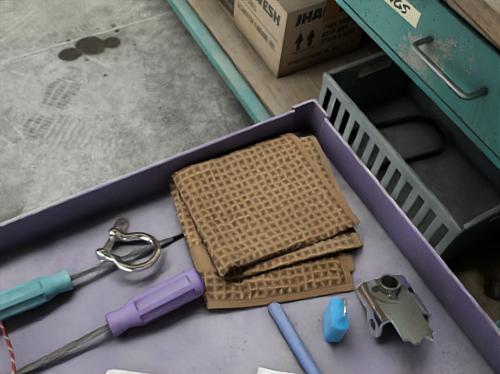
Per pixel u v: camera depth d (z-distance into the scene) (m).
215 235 0.518
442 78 0.702
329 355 0.489
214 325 0.498
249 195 0.556
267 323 0.503
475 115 0.727
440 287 0.515
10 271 0.516
